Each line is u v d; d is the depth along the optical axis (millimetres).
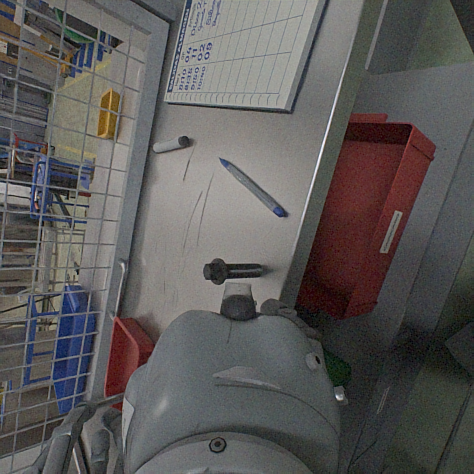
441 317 966
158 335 488
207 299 389
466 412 901
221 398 80
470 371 799
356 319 703
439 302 874
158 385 89
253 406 79
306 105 284
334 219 761
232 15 368
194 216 426
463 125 567
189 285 425
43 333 3932
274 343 99
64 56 6173
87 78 5143
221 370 88
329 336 755
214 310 375
